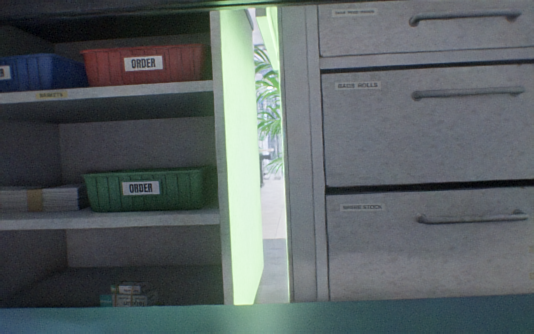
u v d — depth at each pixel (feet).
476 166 2.544
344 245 2.613
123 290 3.154
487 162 2.538
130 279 4.251
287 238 2.631
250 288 3.506
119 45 4.682
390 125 2.568
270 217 9.839
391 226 2.590
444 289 2.583
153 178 2.873
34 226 2.774
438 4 2.524
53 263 4.533
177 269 4.547
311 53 2.577
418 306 1.956
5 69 2.910
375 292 2.611
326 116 2.592
